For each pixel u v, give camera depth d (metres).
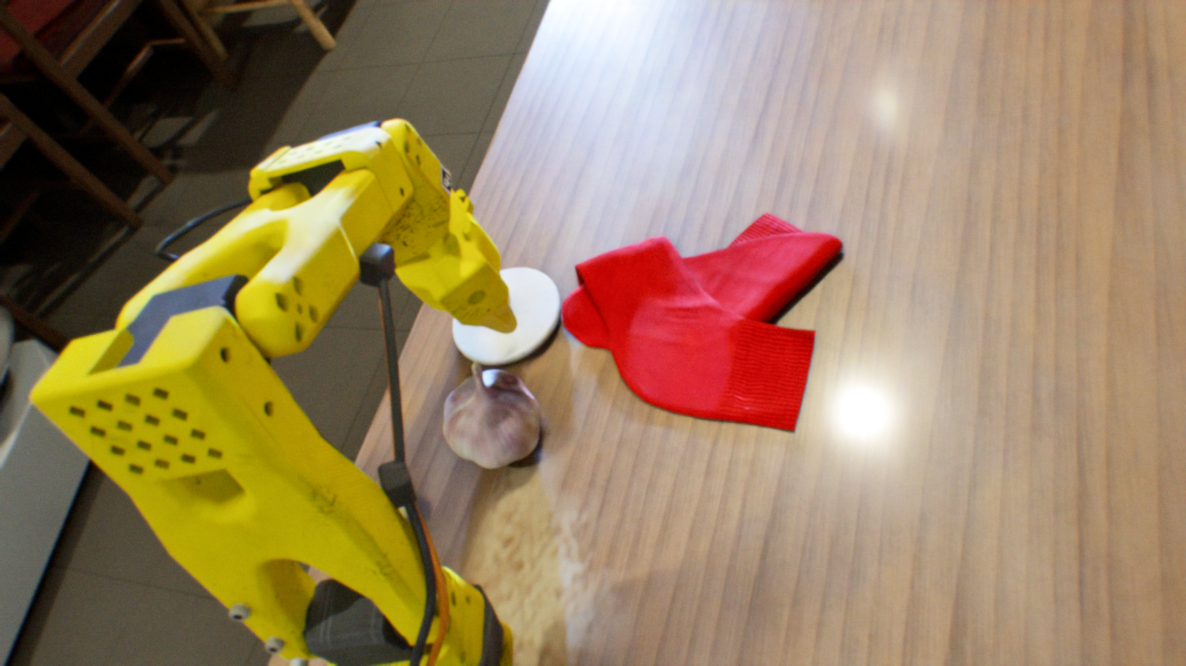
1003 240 0.452
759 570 0.391
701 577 0.397
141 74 2.660
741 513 0.409
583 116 0.622
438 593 0.273
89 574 1.635
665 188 0.553
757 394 0.441
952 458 0.393
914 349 0.431
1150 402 0.381
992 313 0.430
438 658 0.289
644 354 0.477
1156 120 0.467
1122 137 0.467
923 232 0.471
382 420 0.512
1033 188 0.466
